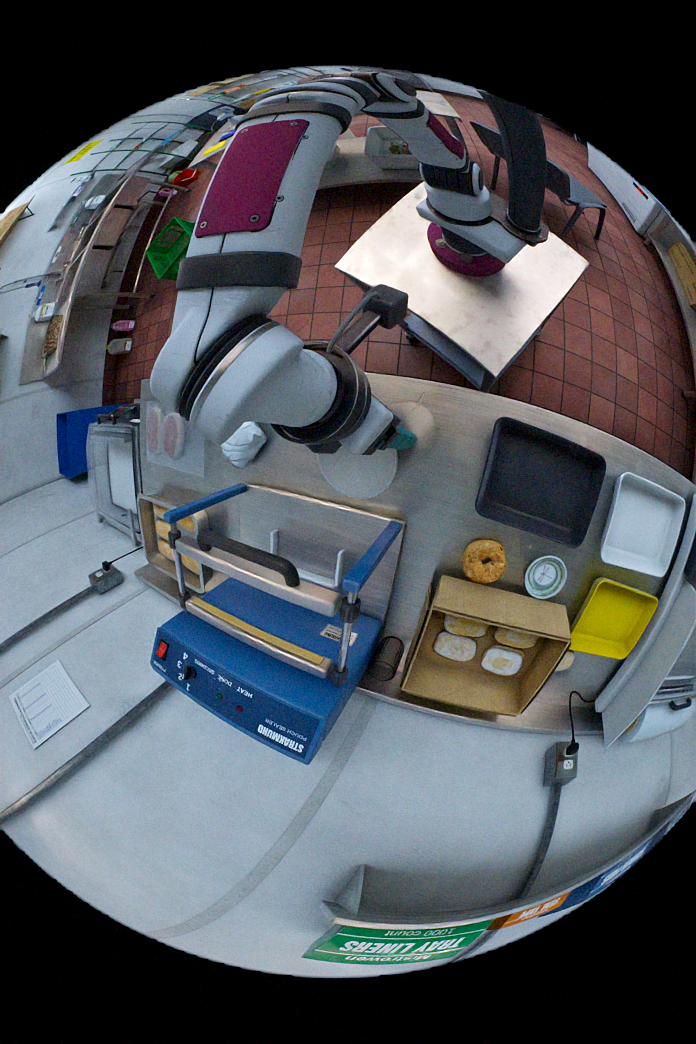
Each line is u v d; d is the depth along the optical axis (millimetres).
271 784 451
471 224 269
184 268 80
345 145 619
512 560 562
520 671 610
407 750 555
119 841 165
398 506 630
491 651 602
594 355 895
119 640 722
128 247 1502
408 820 377
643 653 393
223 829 318
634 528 410
